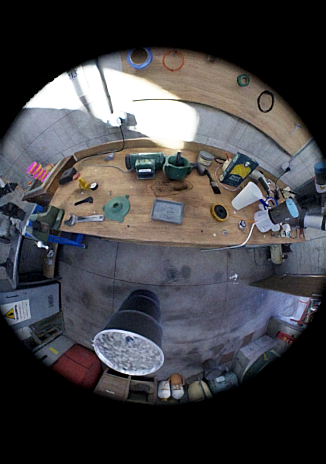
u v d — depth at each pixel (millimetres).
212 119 297
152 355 248
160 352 247
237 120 242
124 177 417
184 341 711
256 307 770
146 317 481
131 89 171
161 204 358
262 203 365
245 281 962
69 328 653
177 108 282
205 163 435
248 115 176
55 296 724
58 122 214
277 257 820
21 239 406
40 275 747
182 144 476
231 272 1030
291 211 152
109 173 433
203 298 936
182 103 248
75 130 326
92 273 1032
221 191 394
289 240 298
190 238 319
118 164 458
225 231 324
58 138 323
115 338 285
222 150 445
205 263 1091
